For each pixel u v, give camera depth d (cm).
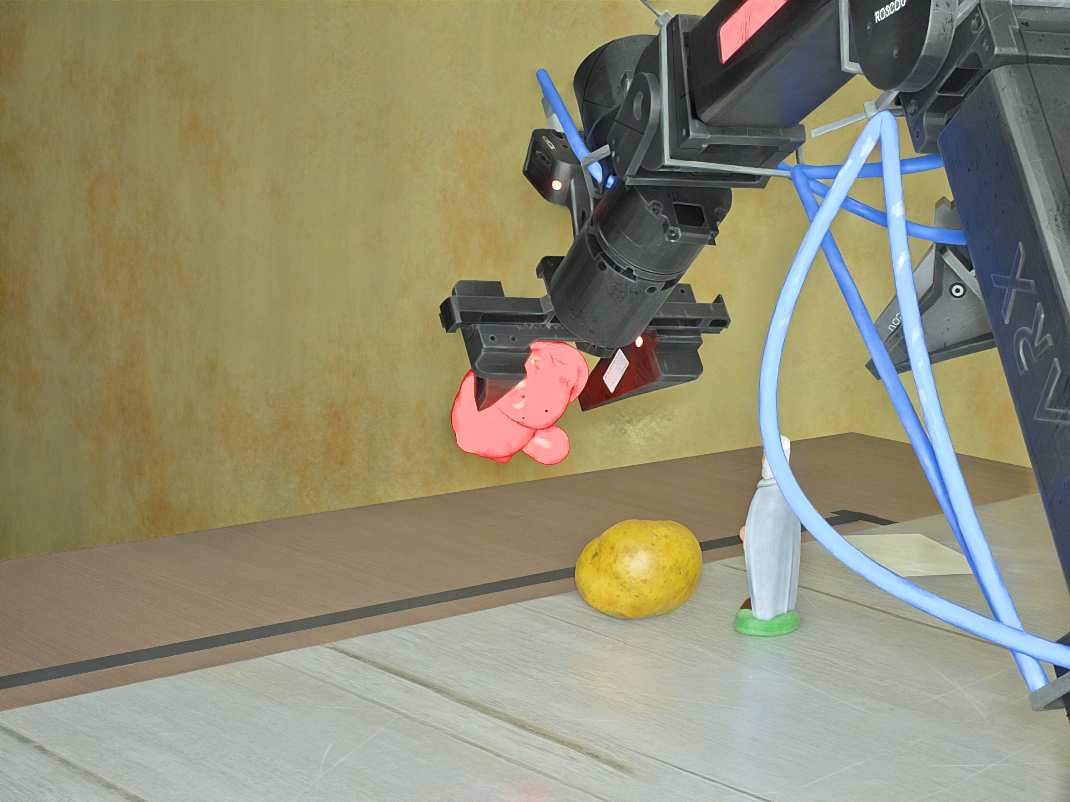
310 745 95.7
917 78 66.7
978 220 65.3
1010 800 92.8
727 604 125.4
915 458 180.2
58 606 118.3
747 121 87.8
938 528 150.5
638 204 95.8
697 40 87.7
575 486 160.5
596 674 109.3
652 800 90.6
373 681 106.1
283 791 89.4
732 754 97.3
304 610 120.1
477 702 103.5
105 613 117.3
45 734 95.4
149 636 113.1
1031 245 62.3
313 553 134.2
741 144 89.4
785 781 93.9
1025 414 62.7
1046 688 59.5
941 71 67.1
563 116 103.4
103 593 121.7
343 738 96.9
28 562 128.2
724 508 154.9
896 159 68.9
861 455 180.3
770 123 88.3
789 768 95.7
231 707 100.7
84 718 97.9
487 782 91.8
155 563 129.5
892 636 119.9
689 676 109.8
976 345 97.3
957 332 98.7
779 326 68.3
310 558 132.8
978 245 65.4
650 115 90.4
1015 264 63.1
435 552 136.2
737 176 95.4
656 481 164.1
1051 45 64.8
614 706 103.9
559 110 104.3
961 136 66.3
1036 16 66.1
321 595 123.7
